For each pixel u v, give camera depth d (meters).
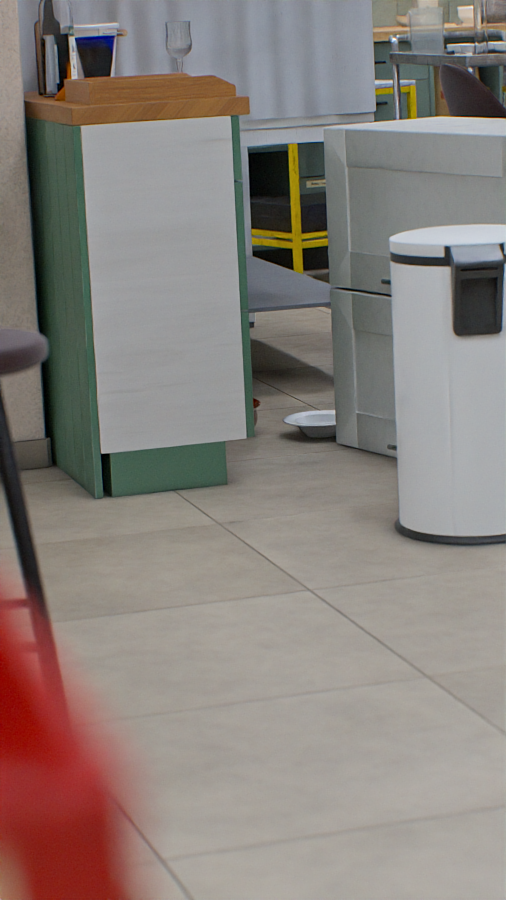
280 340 7.291
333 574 4.396
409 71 8.926
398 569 4.409
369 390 5.478
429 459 4.570
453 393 4.517
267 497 5.080
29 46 5.975
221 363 5.176
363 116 6.259
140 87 5.037
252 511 4.953
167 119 5.044
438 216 5.150
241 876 2.930
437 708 3.564
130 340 5.106
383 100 8.916
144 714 3.605
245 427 5.219
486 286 4.451
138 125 5.027
